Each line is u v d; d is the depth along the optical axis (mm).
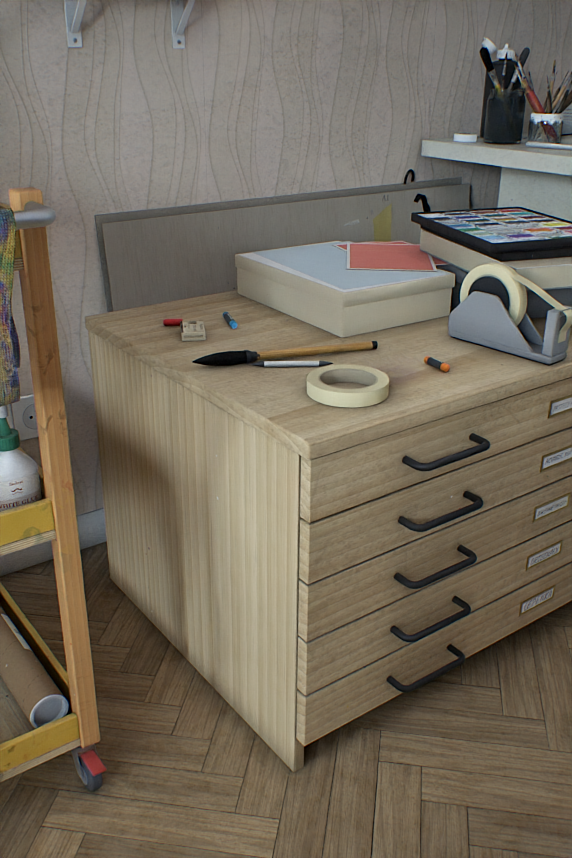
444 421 1074
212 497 1171
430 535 1139
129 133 1472
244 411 1037
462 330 1272
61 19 1343
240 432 1066
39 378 902
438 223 1399
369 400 1036
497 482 1189
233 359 1159
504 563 1271
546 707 1289
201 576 1261
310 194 1739
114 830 1080
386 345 1258
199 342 1264
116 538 1516
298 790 1141
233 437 1083
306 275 1355
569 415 1241
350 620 1097
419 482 1094
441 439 1083
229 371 1150
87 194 1464
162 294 1564
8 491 958
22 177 1390
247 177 1641
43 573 1608
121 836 1071
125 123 1462
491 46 1813
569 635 1450
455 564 1141
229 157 1603
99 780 1118
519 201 1803
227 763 1183
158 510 1334
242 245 1641
